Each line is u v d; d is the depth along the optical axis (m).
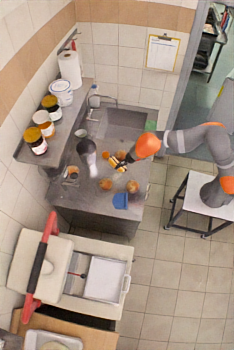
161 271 2.226
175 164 2.811
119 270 1.513
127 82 1.856
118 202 1.638
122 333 1.920
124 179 1.731
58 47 1.223
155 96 1.948
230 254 2.303
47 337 1.188
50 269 1.053
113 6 1.216
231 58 4.068
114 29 1.392
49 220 0.798
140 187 1.704
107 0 1.177
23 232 1.197
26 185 1.257
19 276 1.083
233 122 2.847
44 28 0.985
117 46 1.530
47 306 1.689
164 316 2.007
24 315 0.636
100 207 1.625
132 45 1.501
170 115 2.120
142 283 2.167
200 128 1.184
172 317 2.001
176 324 1.964
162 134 1.285
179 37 1.360
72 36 1.354
